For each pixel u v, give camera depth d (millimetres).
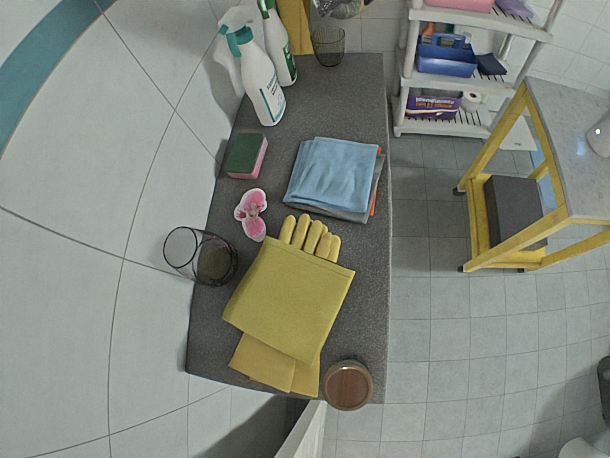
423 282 1197
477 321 1100
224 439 480
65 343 176
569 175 483
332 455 921
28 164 145
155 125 334
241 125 577
